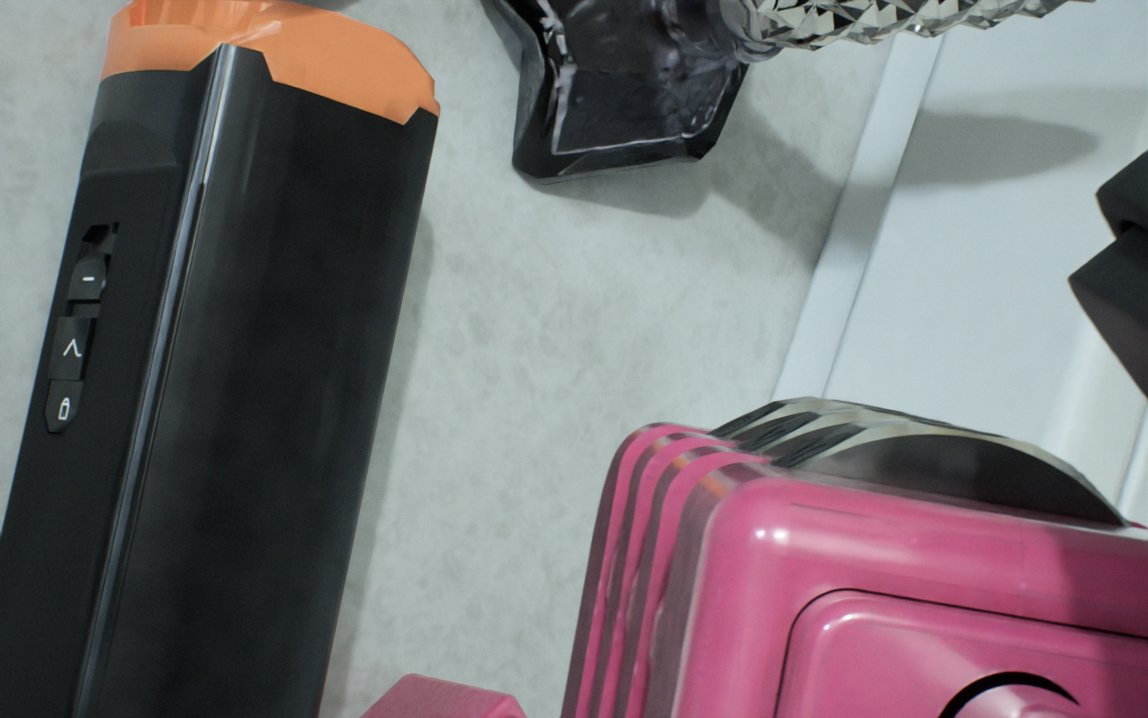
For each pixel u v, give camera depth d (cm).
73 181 38.9
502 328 44.4
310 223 36.0
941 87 45.0
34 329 38.5
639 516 8.4
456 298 43.7
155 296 35.1
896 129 49.0
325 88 36.2
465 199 43.8
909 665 6.3
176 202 35.3
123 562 34.6
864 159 49.3
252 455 35.5
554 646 45.3
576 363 45.5
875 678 6.3
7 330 38.2
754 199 48.2
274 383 35.7
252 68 35.6
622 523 8.7
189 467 35.0
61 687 34.5
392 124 36.9
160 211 35.5
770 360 48.6
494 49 44.1
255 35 35.6
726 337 47.8
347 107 36.4
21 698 35.4
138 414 34.9
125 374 35.2
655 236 46.6
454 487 43.7
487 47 44.0
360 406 36.8
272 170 35.7
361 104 36.5
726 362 47.8
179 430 34.9
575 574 45.5
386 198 36.9
